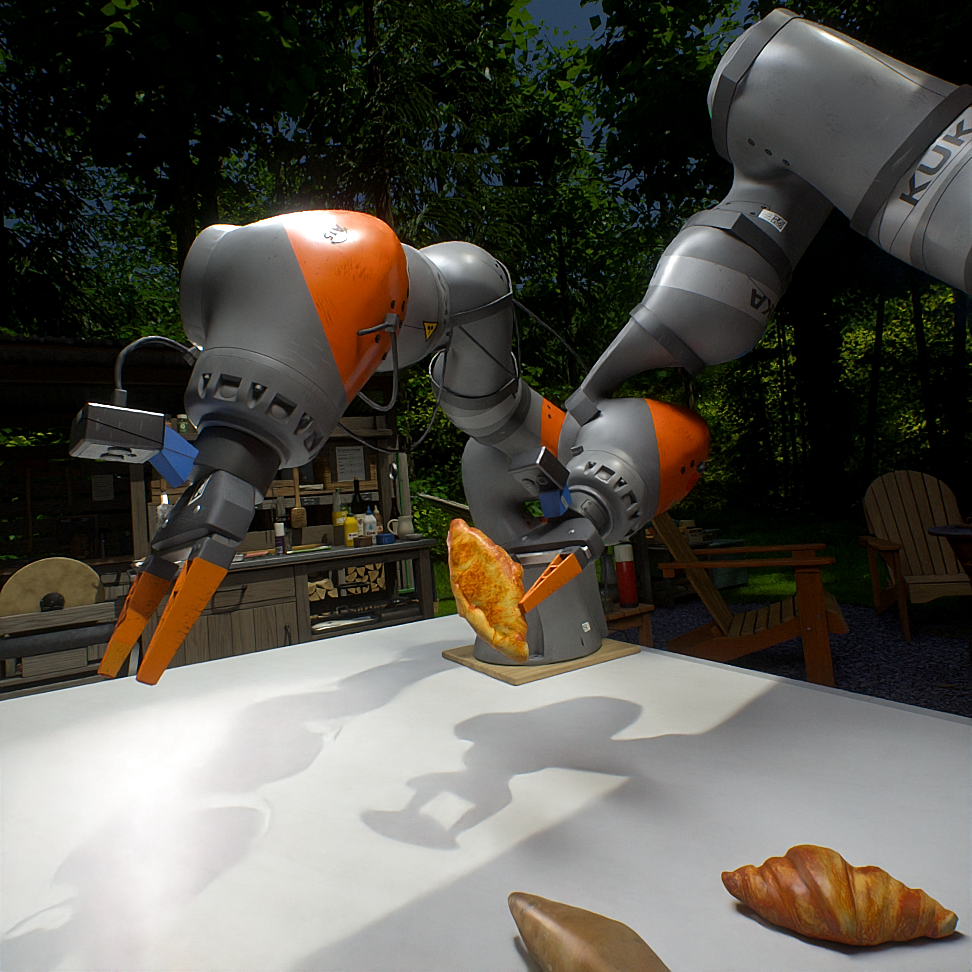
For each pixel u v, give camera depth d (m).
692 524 6.453
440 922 0.452
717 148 0.695
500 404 0.984
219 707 1.029
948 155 0.505
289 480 5.159
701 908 0.443
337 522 3.181
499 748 0.758
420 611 3.070
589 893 0.470
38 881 0.554
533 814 0.594
